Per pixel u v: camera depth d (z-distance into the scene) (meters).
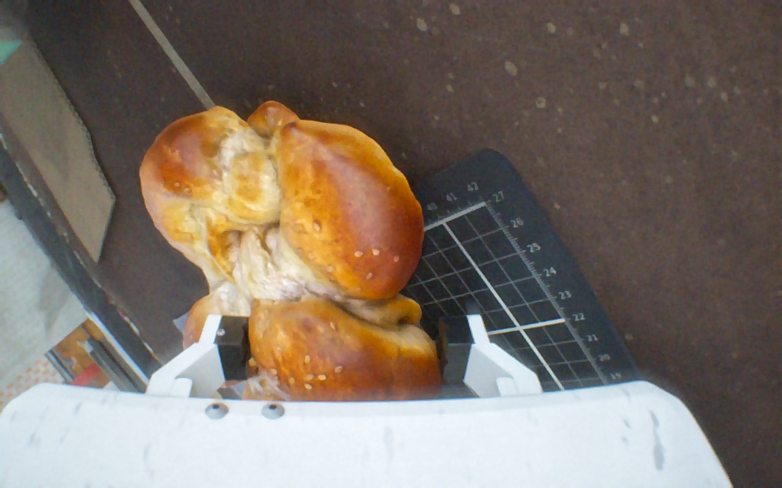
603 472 0.104
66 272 0.663
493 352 0.155
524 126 0.131
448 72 0.135
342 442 0.113
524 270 0.157
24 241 0.728
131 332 0.699
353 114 0.167
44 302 0.725
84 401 0.114
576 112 0.119
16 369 0.667
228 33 0.180
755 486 0.146
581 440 0.114
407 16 0.132
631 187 0.121
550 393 0.130
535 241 0.147
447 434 0.116
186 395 0.130
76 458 0.098
